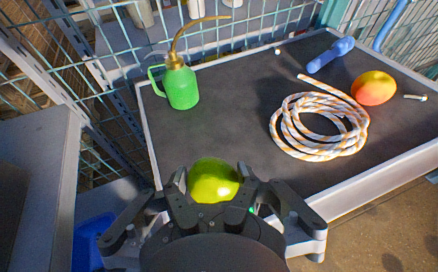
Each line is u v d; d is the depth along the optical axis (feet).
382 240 3.480
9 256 0.891
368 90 1.230
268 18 2.248
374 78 1.222
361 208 3.835
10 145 1.329
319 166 1.105
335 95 1.448
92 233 2.249
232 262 0.202
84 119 1.678
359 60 1.691
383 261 3.294
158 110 1.493
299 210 0.382
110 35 2.289
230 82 1.638
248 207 0.381
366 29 5.182
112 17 9.008
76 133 1.481
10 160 1.249
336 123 1.257
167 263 0.214
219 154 1.206
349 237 3.547
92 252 2.143
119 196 2.536
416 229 3.544
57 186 1.107
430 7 4.090
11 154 1.279
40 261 0.878
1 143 1.347
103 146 2.115
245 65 1.775
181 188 0.561
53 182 1.125
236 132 1.303
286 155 1.166
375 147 1.153
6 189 0.985
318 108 1.331
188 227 0.331
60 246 0.954
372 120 1.278
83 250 2.072
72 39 1.508
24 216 1.013
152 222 0.486
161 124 1.400
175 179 0.560
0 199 0.939
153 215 0.502
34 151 1.280
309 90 1.503
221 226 0.359
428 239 3.437
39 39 4.457
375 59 1.682
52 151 1.268
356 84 1.300
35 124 1.440
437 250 3.330
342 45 1.640
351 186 1.125
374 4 4.416
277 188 0.464
